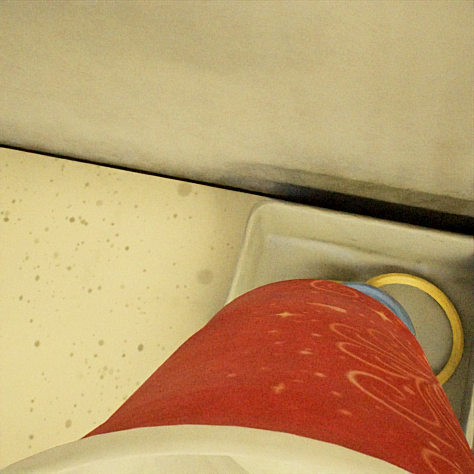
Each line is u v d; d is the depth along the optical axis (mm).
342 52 279
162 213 407
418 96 293
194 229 402
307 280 171
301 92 311
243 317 141
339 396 101
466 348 365
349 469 70
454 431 119
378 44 270
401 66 278
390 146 333
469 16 245
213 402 93
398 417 103
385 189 372
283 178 389
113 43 312
